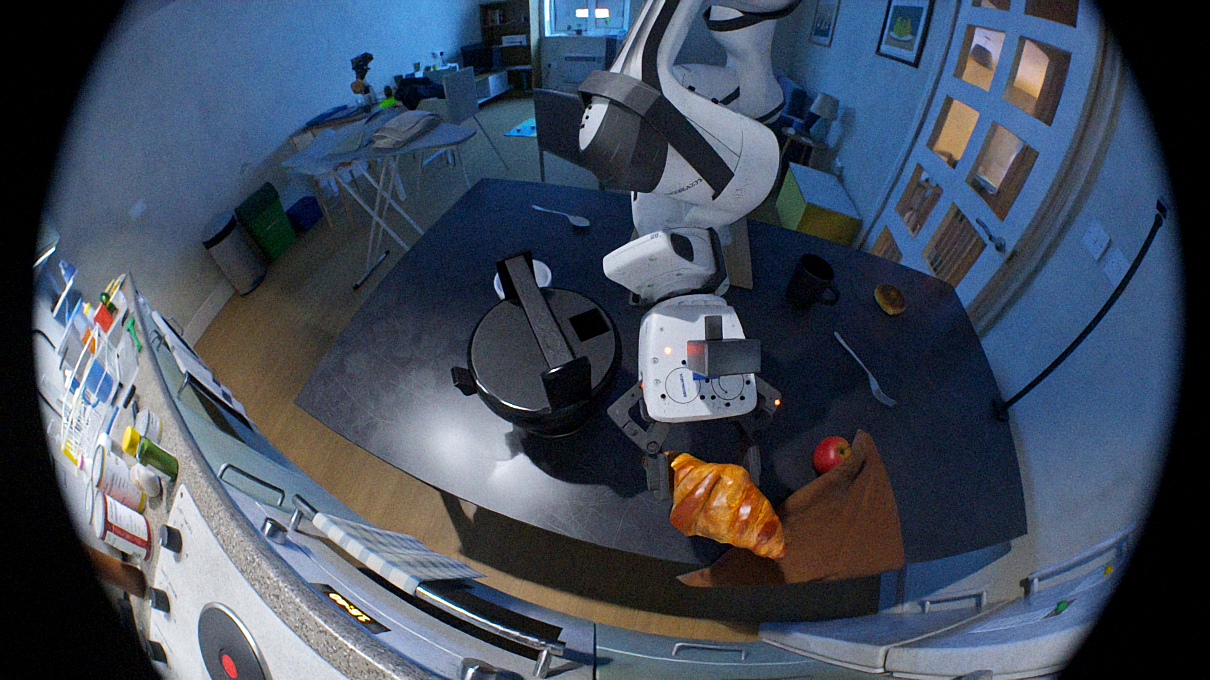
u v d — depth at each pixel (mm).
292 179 1935
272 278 1694
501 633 286
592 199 881
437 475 409
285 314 1488
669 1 180
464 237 761
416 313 602
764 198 267
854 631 444
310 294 1602
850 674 259
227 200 1364
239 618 96
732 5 222
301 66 1547
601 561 903
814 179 1899
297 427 1071
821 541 349
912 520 346
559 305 428
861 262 773
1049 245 392
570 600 811
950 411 470
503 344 385
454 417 471
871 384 515
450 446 440
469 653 257
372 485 982
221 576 117
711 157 225
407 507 954
